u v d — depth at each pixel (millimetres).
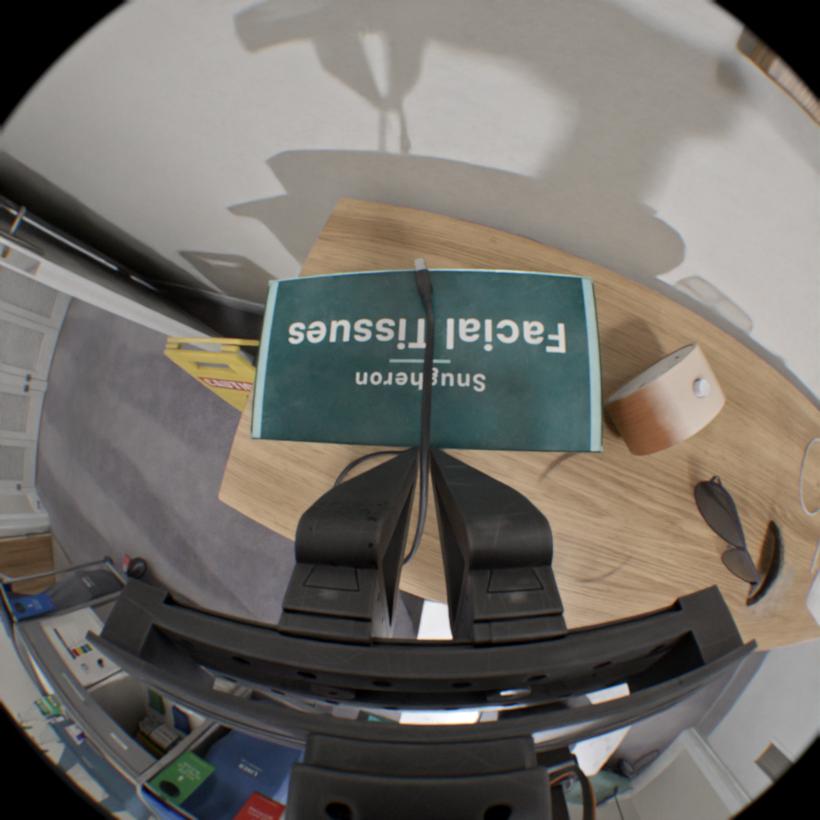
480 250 283
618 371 260
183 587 1138
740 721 476
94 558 1229
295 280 222
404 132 212
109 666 499
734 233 152
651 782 631
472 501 84
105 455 1252
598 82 105
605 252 271
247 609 1096
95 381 1306
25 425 1239
